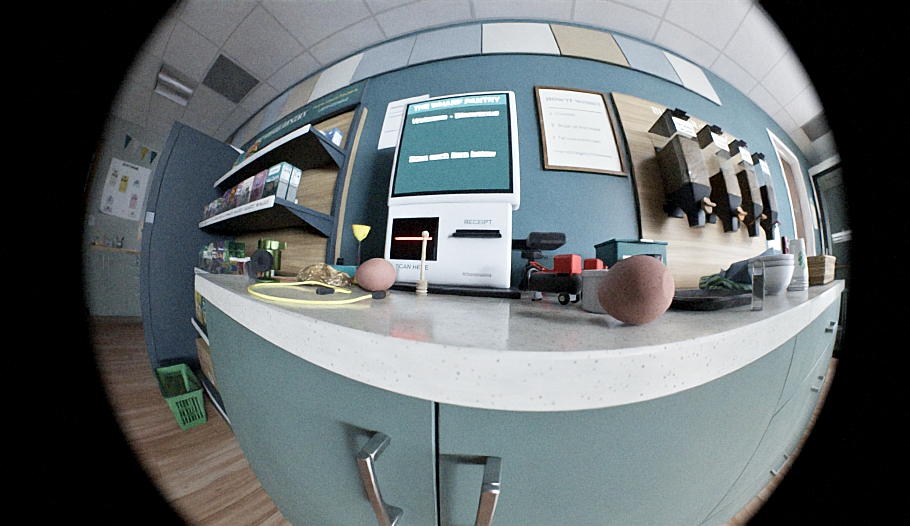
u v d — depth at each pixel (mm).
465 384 109
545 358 103
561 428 117
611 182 675
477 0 706
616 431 107
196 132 576
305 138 641
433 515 123
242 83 862
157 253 424
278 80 1048
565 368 100
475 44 815
